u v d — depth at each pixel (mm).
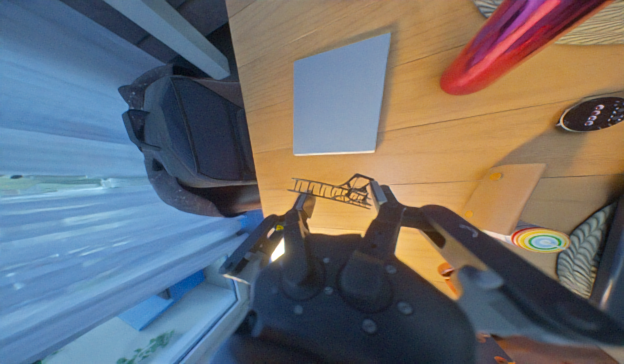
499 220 158
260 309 54
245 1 254
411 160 216
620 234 152
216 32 1096
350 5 203
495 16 112
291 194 304
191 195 307
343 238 73
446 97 188
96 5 787
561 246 141
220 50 1116
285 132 280
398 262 55
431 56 185
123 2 658
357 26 206
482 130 183
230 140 314
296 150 263
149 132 253
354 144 225
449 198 209
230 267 77
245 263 82
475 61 138
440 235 74
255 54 268
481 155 188
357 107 213
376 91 201
